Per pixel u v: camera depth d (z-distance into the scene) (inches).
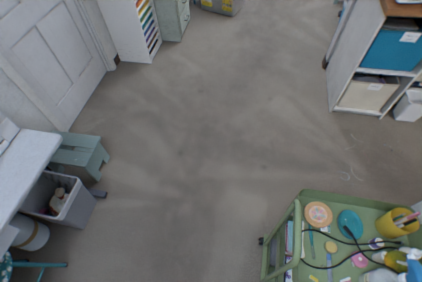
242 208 65.21
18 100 61.43
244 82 92.12
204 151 75.94
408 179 67.12
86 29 84.67
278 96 87.16
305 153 73.52
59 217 53.04
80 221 61.92
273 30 110.09
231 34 110.11
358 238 32.88
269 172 70.68
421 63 62.87
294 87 89.23
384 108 76.63
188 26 115.79
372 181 67.35
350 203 36.10
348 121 79.29
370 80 74.69
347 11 76.43
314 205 35.62
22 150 44.41
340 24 81.34
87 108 89.22
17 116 61.81
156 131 81.39
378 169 69.26
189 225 63.47
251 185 68.75
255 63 97.93
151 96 90.75
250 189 68.10
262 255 55.41
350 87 72.82
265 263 54.42
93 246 61.79
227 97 88.25
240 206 65.55
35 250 62.03
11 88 59.20
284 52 100.85
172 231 62.84
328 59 90.45
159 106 87.67
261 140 77.03
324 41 103.55
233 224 62.99
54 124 73.40
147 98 90.28
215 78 94.25
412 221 29.49
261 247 59.50
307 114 81.85
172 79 95.34
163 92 91.56
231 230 62.17
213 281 55.99
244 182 69.38
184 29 108.73
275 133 78.23
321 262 32.34
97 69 94.00
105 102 90.41
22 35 62.34
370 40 59.27
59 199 60.28
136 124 83.58
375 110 78.03
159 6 97.54
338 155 72.50
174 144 78.04
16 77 59.44
